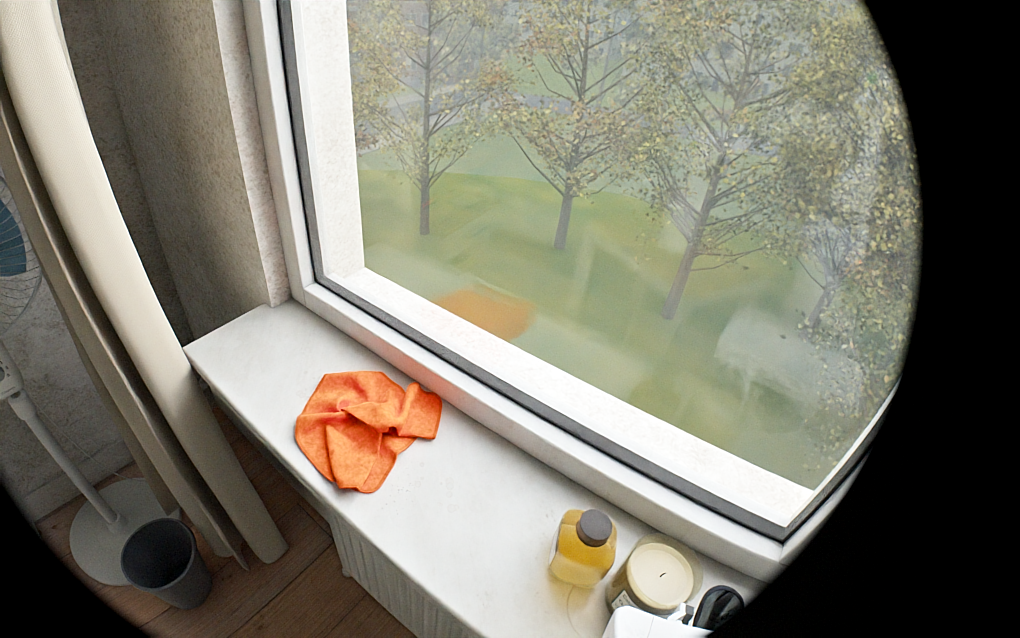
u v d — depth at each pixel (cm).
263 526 100.9
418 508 51.4
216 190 81.2
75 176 49.8
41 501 112.5
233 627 96.3
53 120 45.9
